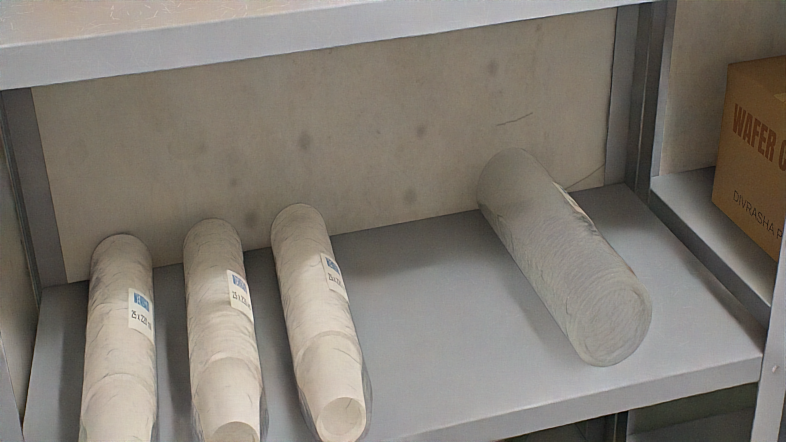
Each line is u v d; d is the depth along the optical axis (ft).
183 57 2.391
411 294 3.705
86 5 2.512
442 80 4.011
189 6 2.477
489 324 3.521
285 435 3.067
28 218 3.743
